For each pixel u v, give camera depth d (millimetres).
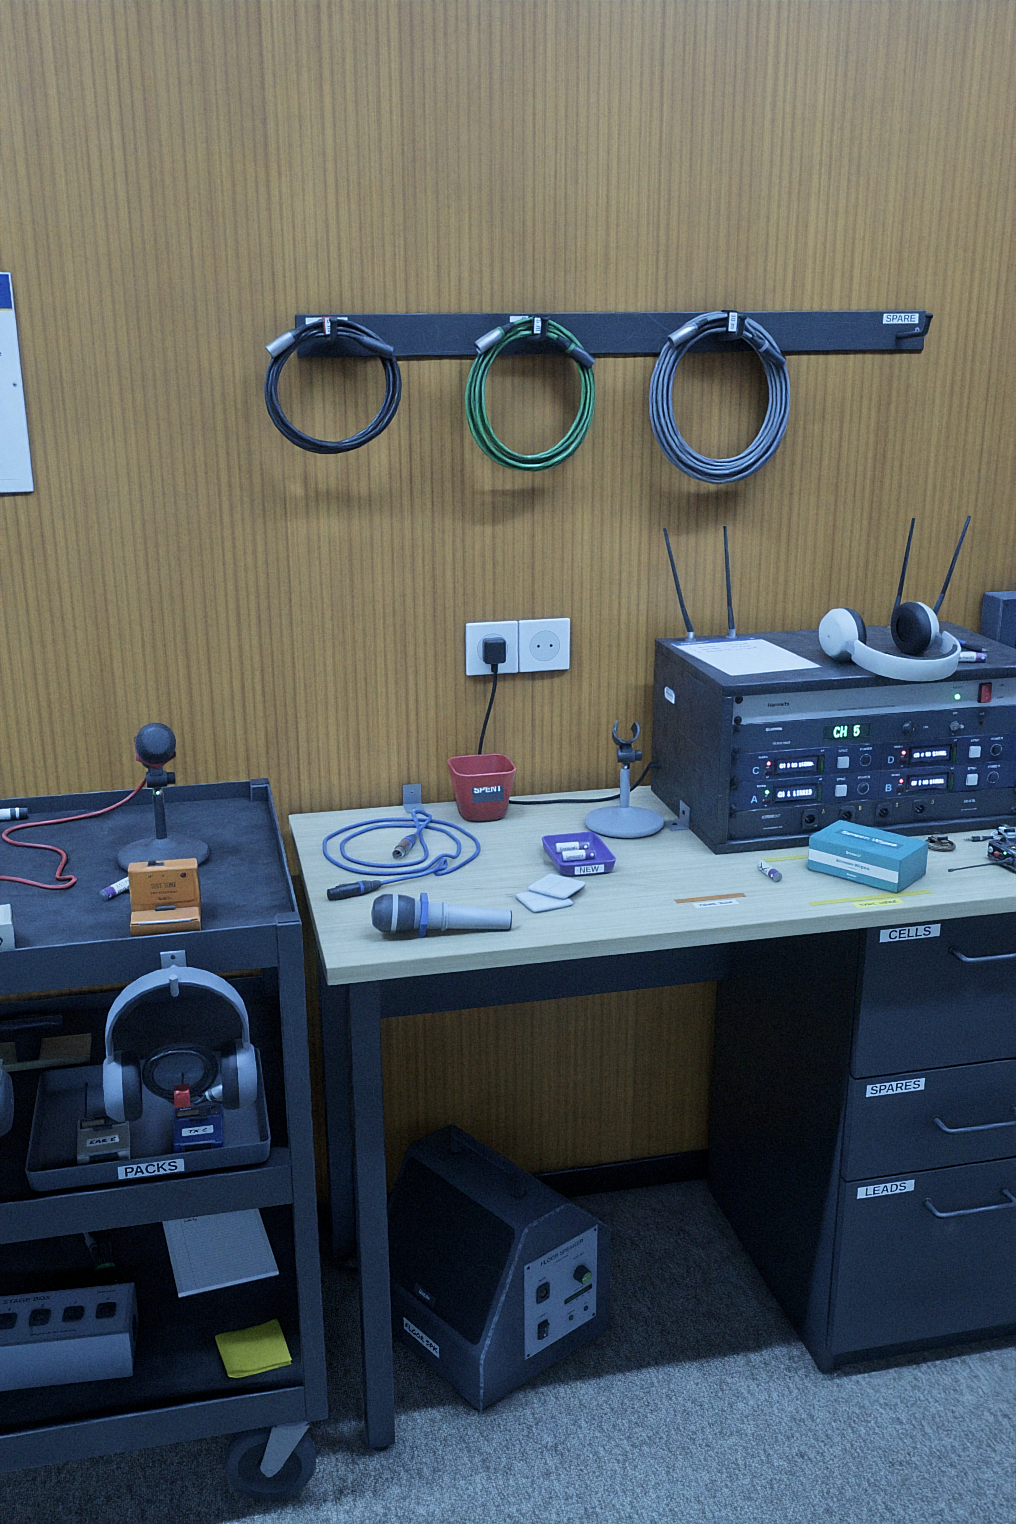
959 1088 2053
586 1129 2593
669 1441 2063
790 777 2090
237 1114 1917
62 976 1623
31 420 2009
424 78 1988
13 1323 1924
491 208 2062
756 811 2094
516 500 2204
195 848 1917
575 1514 1940
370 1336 1976
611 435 2206
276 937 1668
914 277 2239
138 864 1700
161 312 2004
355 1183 1913
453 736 2300
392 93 1985
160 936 1635
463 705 2287
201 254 1993
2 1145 1856
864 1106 2023
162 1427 1843
